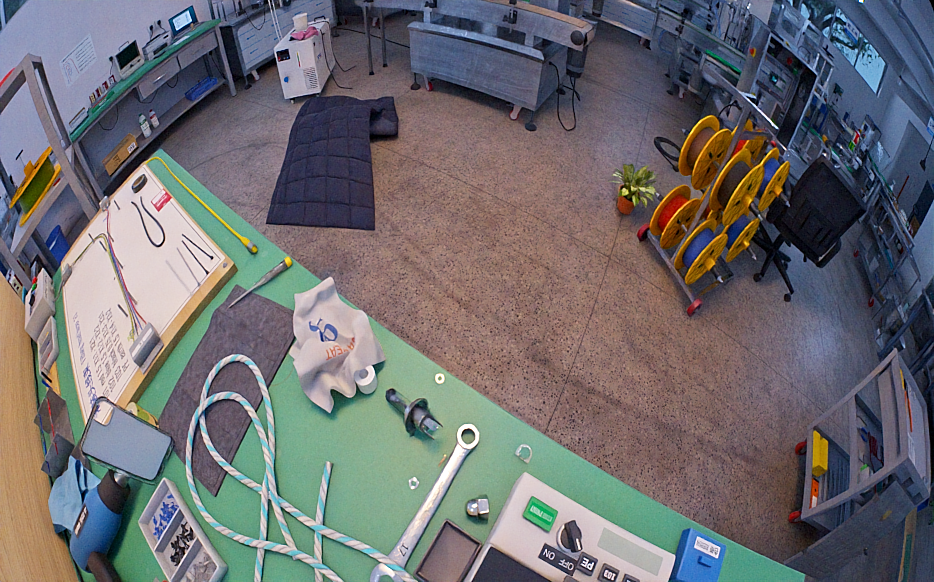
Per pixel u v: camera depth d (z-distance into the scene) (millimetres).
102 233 592
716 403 1234
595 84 2861
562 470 391
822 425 1084
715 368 1326
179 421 390
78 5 917
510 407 1258
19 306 379
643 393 1278
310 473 380
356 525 352
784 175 1079
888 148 2186
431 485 382
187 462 352
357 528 350
